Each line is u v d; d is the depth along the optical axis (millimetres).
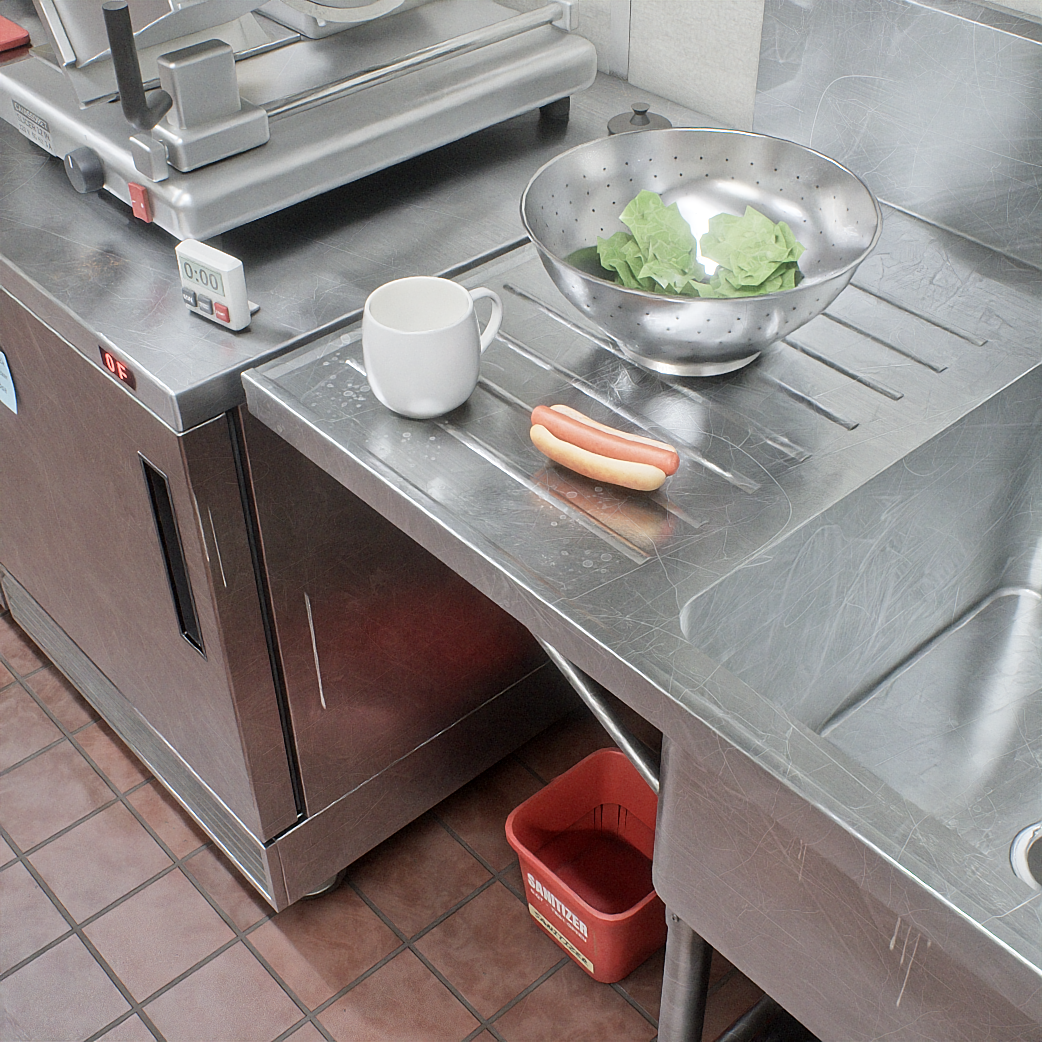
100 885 1933
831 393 1235
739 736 931
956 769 1299
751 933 1109
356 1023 1771
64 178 1564
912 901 857
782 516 1110
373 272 1401
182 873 1946
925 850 868
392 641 1632
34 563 1890
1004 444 1301
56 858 1967
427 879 1933
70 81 1435
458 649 1729
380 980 1817
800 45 1488
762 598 1118
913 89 1408
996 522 1383
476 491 1138
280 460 1373
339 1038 1756
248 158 1405
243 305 1309
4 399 1625
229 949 1854
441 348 1157
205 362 1284
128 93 1259
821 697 1297
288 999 1798
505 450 1179
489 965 1831
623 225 1346
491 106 1556
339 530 1479
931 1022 978
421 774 1807
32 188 1547
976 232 1426
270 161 1406
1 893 1925
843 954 1023
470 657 1754
